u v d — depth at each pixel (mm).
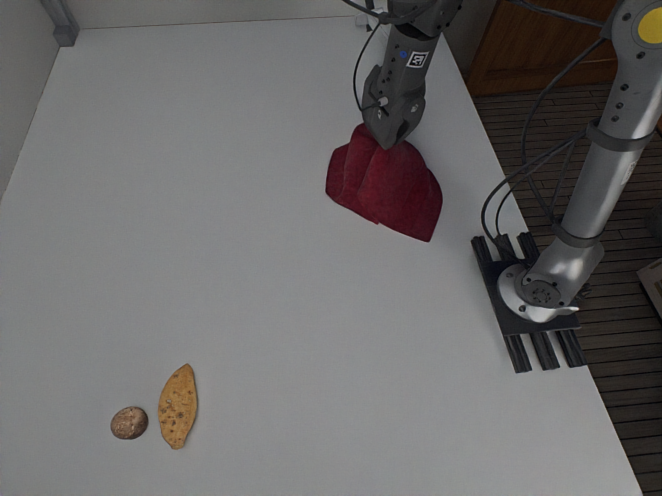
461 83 948
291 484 529
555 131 2041
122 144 836
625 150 375
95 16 1018
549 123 2071
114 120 872
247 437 557
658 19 285
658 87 322
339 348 622
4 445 549
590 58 2062
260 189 780
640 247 1694
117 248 709
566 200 1817
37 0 927
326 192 773
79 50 997
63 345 620
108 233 725
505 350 624
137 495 521
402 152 712
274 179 793
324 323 643
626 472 541
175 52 997
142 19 1037
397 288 676
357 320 646
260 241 720
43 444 550
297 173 802
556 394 591
